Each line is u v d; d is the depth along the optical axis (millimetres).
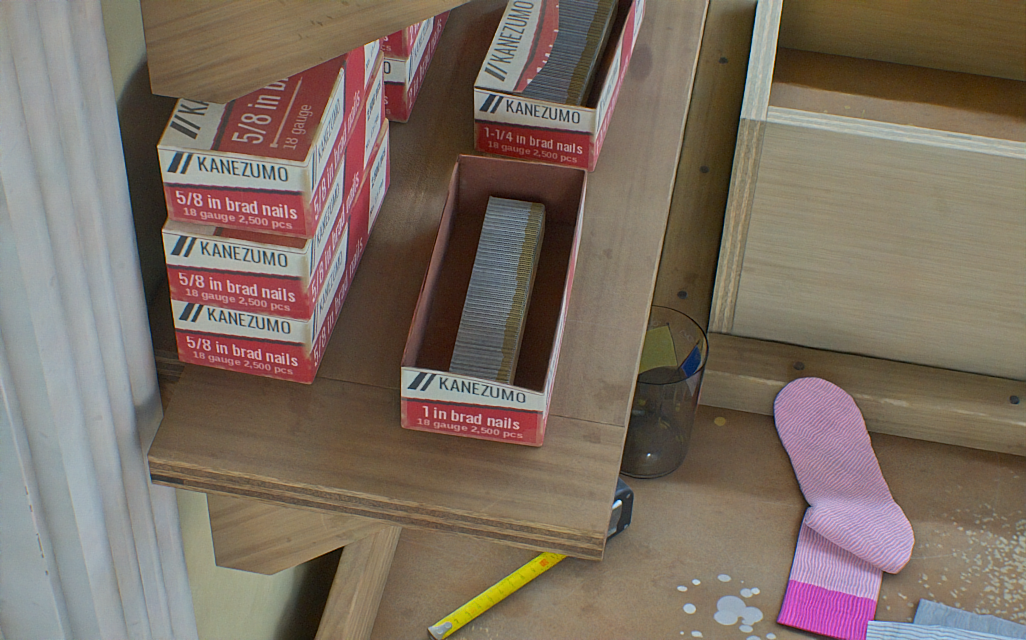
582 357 800
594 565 1318
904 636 1268
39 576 740
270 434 763
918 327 1394
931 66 1746
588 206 870
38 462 700
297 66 687
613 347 805
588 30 932
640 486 1371
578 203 844
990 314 1371
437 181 879
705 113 1627
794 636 1279
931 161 1283
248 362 781
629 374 793
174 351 795
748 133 1297
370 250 844
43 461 699
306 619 1285
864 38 1738
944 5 1696
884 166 1294
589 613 1288
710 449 1399
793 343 1431
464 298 819
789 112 1293
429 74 938
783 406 1408
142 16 685
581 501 743
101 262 693
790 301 1401
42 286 638
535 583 1305
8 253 621
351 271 822
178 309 767
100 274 696
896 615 1294
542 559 1311
